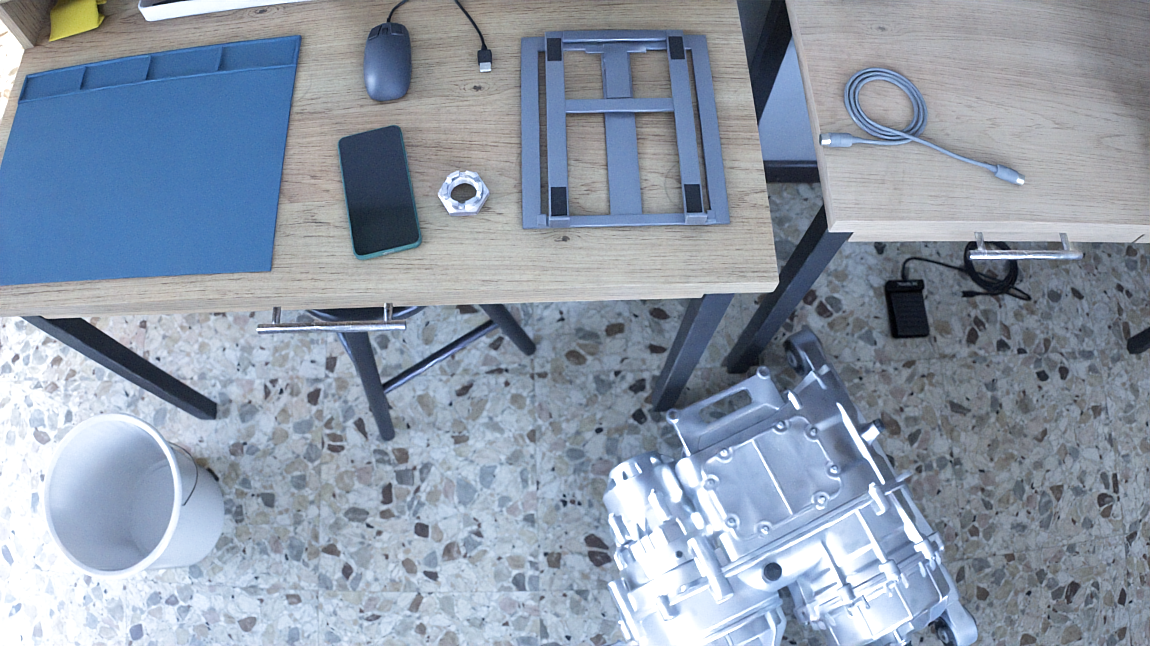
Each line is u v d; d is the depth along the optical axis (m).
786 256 1.631
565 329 1.585
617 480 1.355
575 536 1.461
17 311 0.828
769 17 1.124
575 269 0.827
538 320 1.591
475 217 0.846
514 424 1.527
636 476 1.314
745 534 1.206
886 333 1.578
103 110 0.897
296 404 1.540
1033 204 0.851
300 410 1.537
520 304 1.602
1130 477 1.472
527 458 1.507
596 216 0.840
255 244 0.836
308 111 0.891
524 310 1.598
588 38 0.904
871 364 1.558
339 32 0.926
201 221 0.846
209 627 1.403
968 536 1.447
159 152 0.875
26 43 0.929
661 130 0.878
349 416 1.533
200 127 0.884
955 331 1.578
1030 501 1.464
